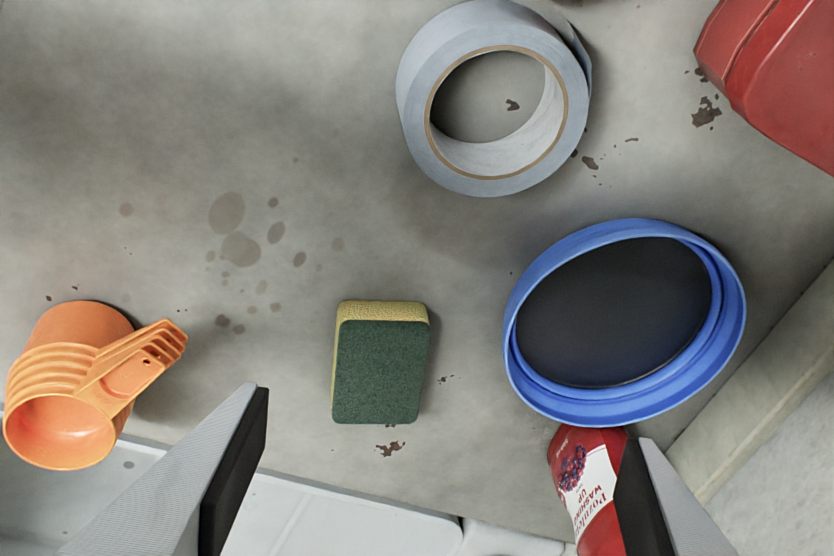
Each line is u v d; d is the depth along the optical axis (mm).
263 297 632
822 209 647
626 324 679
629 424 752
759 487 711
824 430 671
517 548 893
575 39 541
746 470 729
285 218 597
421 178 592
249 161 570
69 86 527
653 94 577
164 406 678
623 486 139
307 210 595
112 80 529
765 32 492
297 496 1260
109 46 517
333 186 587
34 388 536
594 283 654
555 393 707
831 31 481
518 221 621
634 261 648
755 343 716
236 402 136
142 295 618
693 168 614
